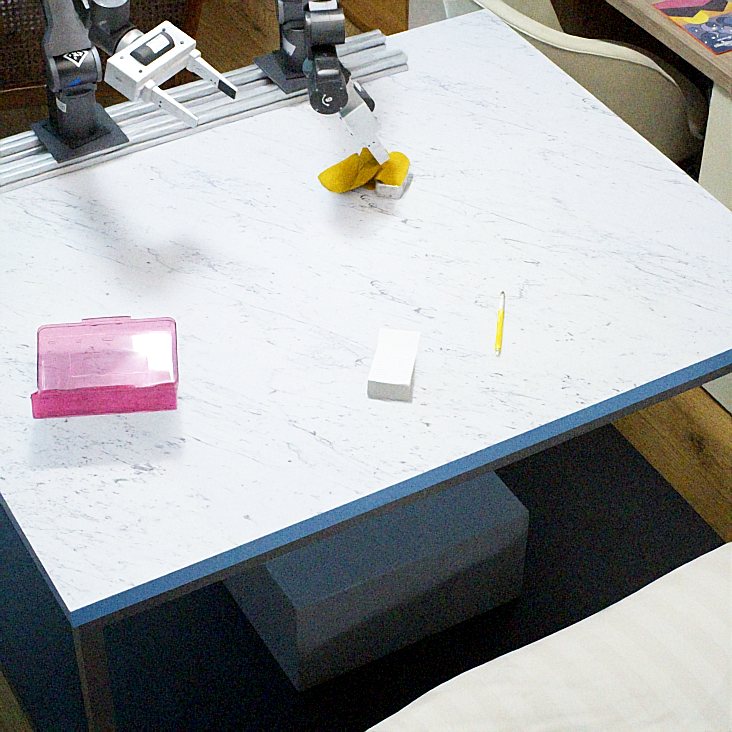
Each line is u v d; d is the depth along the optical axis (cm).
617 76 346.8
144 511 237.8
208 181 293.6
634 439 374.0
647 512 326.5
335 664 295.3
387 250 280.2
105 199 289.8
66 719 290.0
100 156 296.8
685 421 378.2
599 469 334.8
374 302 270.7
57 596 228.8
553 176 295.6
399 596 292.9
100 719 242.1
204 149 300.5
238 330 265.6
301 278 274.9
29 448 246.5
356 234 283.2
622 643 241.9
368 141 285.5
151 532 234.9
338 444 247.7
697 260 279.2
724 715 230.8
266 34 493.7
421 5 433.8
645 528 323.5
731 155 346.4
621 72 346.3
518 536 299.9
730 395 374.7
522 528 299.1
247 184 293.1
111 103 467.4
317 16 267.5
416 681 297.0
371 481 242.4
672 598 246.4
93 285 273.2
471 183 293.8
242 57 484.6
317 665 292.9
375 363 258.4
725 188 351.8
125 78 254.2
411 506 298.2
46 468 243.6
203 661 299.7
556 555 318.5
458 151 300.6
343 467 244.4
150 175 294.8
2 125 459.7
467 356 261.7
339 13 268.0
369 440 248.4
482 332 265.7
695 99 384.2
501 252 280.1
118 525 235.8
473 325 266.9
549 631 305.2
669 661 237.4
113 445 247.1
